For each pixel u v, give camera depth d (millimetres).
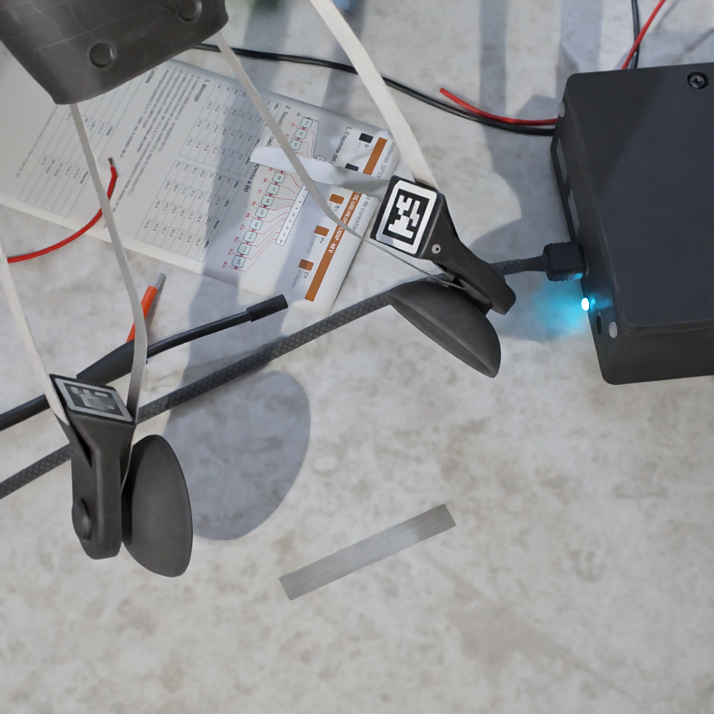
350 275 563
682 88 555
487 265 504
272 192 574
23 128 583
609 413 544
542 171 586
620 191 535
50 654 499
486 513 526
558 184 579
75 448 467
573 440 539
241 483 527
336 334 553
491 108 597
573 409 544
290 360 547
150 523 466
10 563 511
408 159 490
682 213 532
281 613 508
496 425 540
